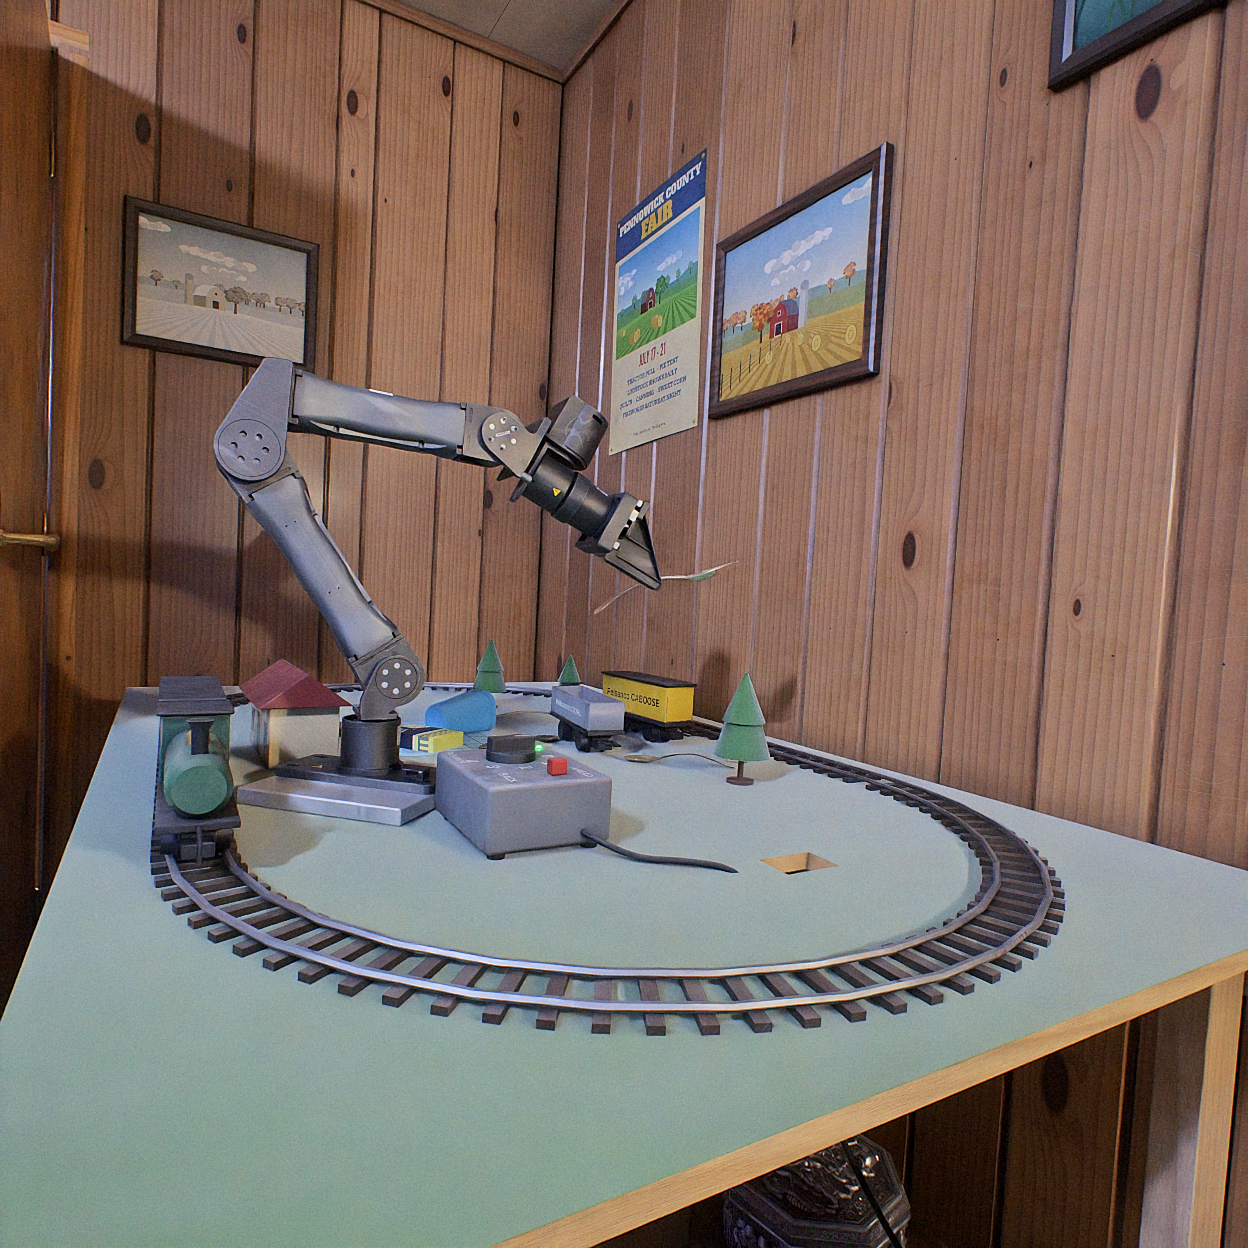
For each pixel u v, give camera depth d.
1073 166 0.913
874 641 1.153
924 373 1.087
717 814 0.842
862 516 1.178
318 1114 0.339
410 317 1.975
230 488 1.799
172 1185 0.296
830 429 1.240
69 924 0.505
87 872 0.592
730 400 1.440
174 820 0.577
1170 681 0.812
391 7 1.890
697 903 0.595
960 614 1.029
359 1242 0.275
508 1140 0.329
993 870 0.679
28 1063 0.363
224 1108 0.340
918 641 1.085
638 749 1.171
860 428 1.186
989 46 1.018
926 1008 0.457
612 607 1.838
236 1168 0.306
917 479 1.093
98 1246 0.268
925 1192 1.054
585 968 0.461
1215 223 0.786
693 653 1.559
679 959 0.502
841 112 1.245
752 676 1.401
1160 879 0.707
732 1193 0.885
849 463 1.203
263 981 0.447
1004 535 0.977
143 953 0.472
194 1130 0.325
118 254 1.664
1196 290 0.805
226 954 0.477
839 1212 0.852
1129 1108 0.843
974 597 1.011
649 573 0.960
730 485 1.460
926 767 1.069
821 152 1.272
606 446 1.883
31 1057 0.368
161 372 1.717
